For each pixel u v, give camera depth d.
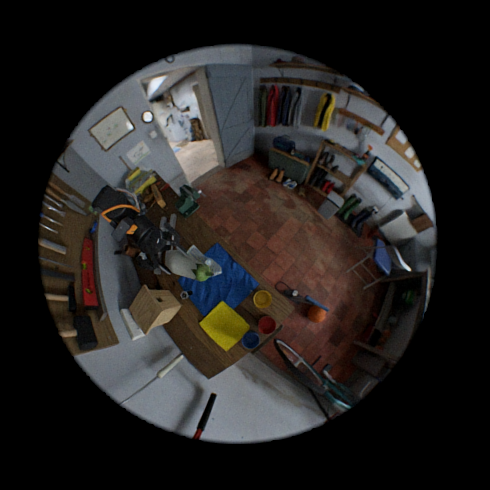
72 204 0.239
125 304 0.364
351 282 1.140
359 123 0.536
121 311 0.302
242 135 1.741
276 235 1.529
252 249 1.488
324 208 1.441
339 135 0.888
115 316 0.270
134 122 0.601
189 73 0.937
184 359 0.382
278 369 0.843
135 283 0.532
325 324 1.011
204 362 0.379
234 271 0.540
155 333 0.391
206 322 0.456
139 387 0.123
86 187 0.422
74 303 0.121
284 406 0.320
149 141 0.917
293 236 1.498
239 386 0.400
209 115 1.213
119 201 0.150
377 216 1.158
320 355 0.846
